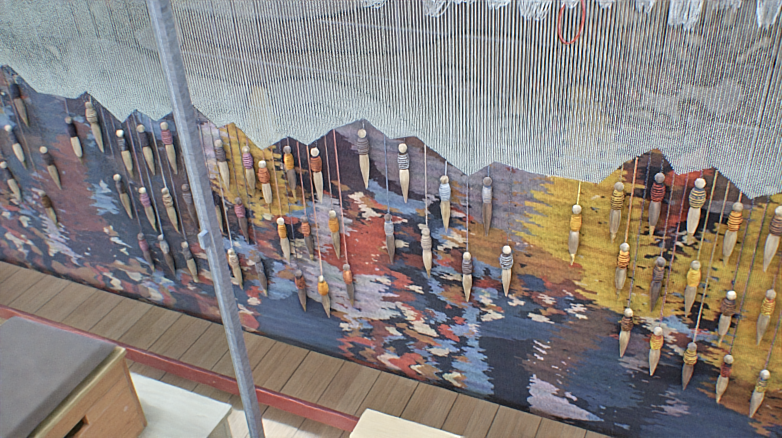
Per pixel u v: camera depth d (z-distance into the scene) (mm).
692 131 1163
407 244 1522
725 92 1108
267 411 2287
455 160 1369
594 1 1177
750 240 1215
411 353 1689
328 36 1338
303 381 2382
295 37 1367
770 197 1164
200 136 1600
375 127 1403
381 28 1358
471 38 1234
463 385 1676
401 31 1345
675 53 1169
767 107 1155
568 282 1407
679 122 1223
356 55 1409
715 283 1282
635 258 1313
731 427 1430
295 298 1752
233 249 1735
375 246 1561
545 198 1331
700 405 1433
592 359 1482
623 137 1214
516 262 1433
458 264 1494
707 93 1181
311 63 1384
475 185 1378
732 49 1132
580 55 1168
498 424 2200
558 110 1236
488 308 1523
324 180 1522
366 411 1493
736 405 1398
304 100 1437
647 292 1348
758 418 1394
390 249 1526
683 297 1323
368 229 1543
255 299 1814
